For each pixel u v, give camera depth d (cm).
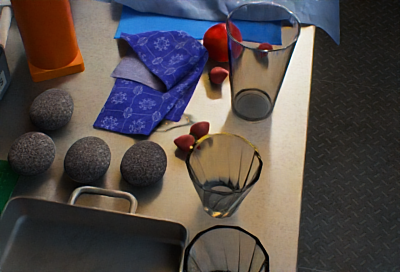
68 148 75.3
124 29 89.6
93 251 65.9
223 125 78.1
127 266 64.8
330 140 191.4
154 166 69.9
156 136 76.8
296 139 76.8
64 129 77.2
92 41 88.0
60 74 82.9
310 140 191.3
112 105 79.2
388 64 214.3
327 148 189.3
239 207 70.2
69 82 82.6
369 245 167.6
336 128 194.7
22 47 86.9
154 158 70.4
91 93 81.3
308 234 169.5
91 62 85.2
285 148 75.9
